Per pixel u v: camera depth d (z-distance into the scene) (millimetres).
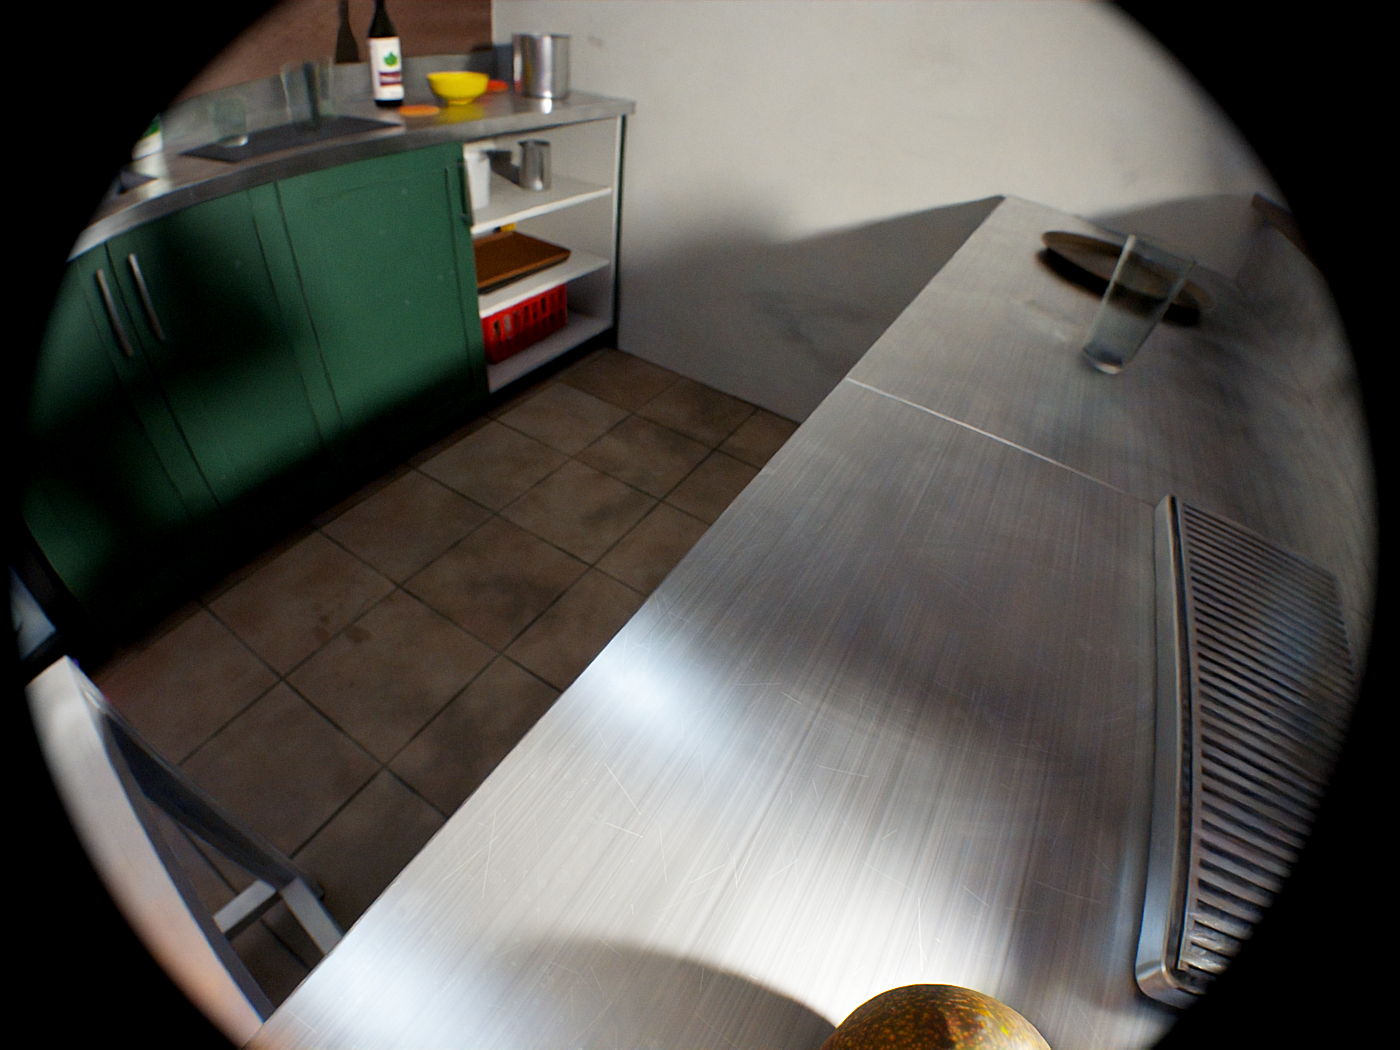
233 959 356
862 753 293
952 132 1416
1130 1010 212
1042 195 1395
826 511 424
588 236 2121
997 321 735
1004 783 289
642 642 326
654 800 265
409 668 1281
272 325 1175
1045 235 1065
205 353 1075
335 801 1057
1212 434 602
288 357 1241
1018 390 601
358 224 1239
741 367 2168
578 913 228
